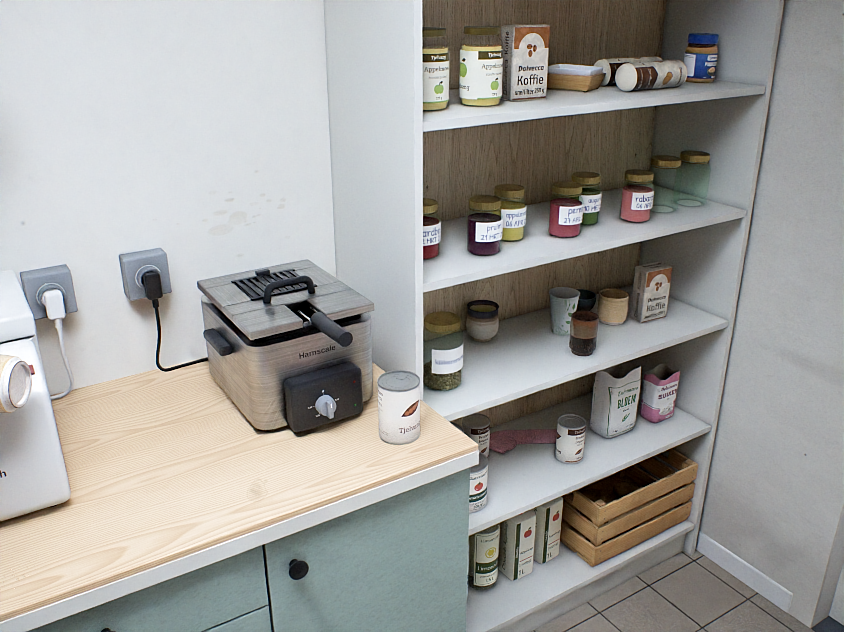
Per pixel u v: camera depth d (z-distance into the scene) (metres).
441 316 1.763
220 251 1.655
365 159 1.582
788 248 1.987
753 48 1.901
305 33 1.596
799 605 2.186
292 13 1.568
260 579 1.258
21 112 1.367
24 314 1.183
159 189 1.543
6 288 1.280
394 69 1.416
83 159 1.449
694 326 2.106
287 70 1.602
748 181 1.995
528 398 2.310
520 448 2.165
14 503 1.162
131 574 1.104
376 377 1.628
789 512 2.152
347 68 1.565
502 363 1.907
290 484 1.286
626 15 2.027
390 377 1.400
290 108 1.633
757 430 2.188
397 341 1.632
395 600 1.445
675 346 2.324
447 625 1.551
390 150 1.490
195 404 1.526
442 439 1.411
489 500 1.950
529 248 1.732
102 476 1.304
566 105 1.592
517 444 2.183
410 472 1.330
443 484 1.411
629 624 2.192
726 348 2.171
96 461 1.345
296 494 1.261
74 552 1.130
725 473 2.318
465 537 1.492
